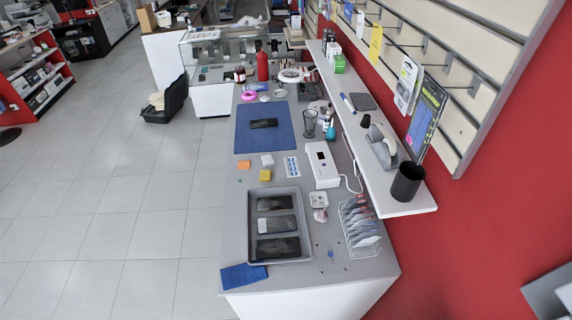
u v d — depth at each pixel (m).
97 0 5.084
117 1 5.262
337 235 0.985
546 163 0.339
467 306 0.525
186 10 3.362
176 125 3.009
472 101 0.468
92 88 3.873
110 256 1.843
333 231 0.998
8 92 2.883
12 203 2.207
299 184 1.169
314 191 1.121
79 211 2.143
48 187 2.353
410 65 0.547
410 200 0.656
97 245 1.906
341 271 0.883
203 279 1.739
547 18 0.300
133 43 5.340
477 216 0.499
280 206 1.072
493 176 0.450
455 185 0.572
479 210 0.493
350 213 0.946
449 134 0.555
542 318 0.339
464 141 0.506
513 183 0.403
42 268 1.746
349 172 1.212
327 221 1.030
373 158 0.779
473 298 0.507
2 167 2.589
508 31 0.359
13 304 1.550
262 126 1.451
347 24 1.180
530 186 0.369
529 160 0.368
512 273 0.406
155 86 3.743
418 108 0.513
